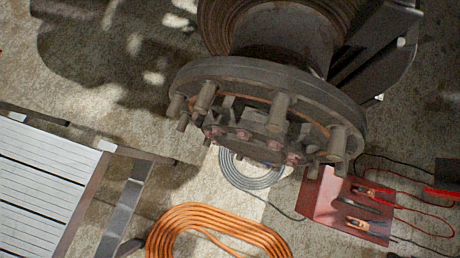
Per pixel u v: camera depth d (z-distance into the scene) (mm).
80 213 467
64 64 1040
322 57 376
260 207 938
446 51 1177
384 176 999
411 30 316
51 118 855
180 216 898
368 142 1033
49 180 453
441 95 1113
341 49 425
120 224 667
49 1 1115
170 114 352
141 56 1072
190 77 292
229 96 304
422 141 1049
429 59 1159
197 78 288
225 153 974
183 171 955
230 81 265
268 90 254
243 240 896
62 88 1012
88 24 1097
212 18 465
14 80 1008
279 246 893
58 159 465
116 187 924
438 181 689
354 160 1009
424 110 1088
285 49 348
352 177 790
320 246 915
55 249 424
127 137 976
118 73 1044
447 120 1082
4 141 467
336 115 254
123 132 980
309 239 919
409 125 1065
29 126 478
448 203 986
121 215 673
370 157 1016
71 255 857
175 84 334
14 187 448
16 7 1097
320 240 920
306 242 915
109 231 660
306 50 355
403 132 1054
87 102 1003
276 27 365
